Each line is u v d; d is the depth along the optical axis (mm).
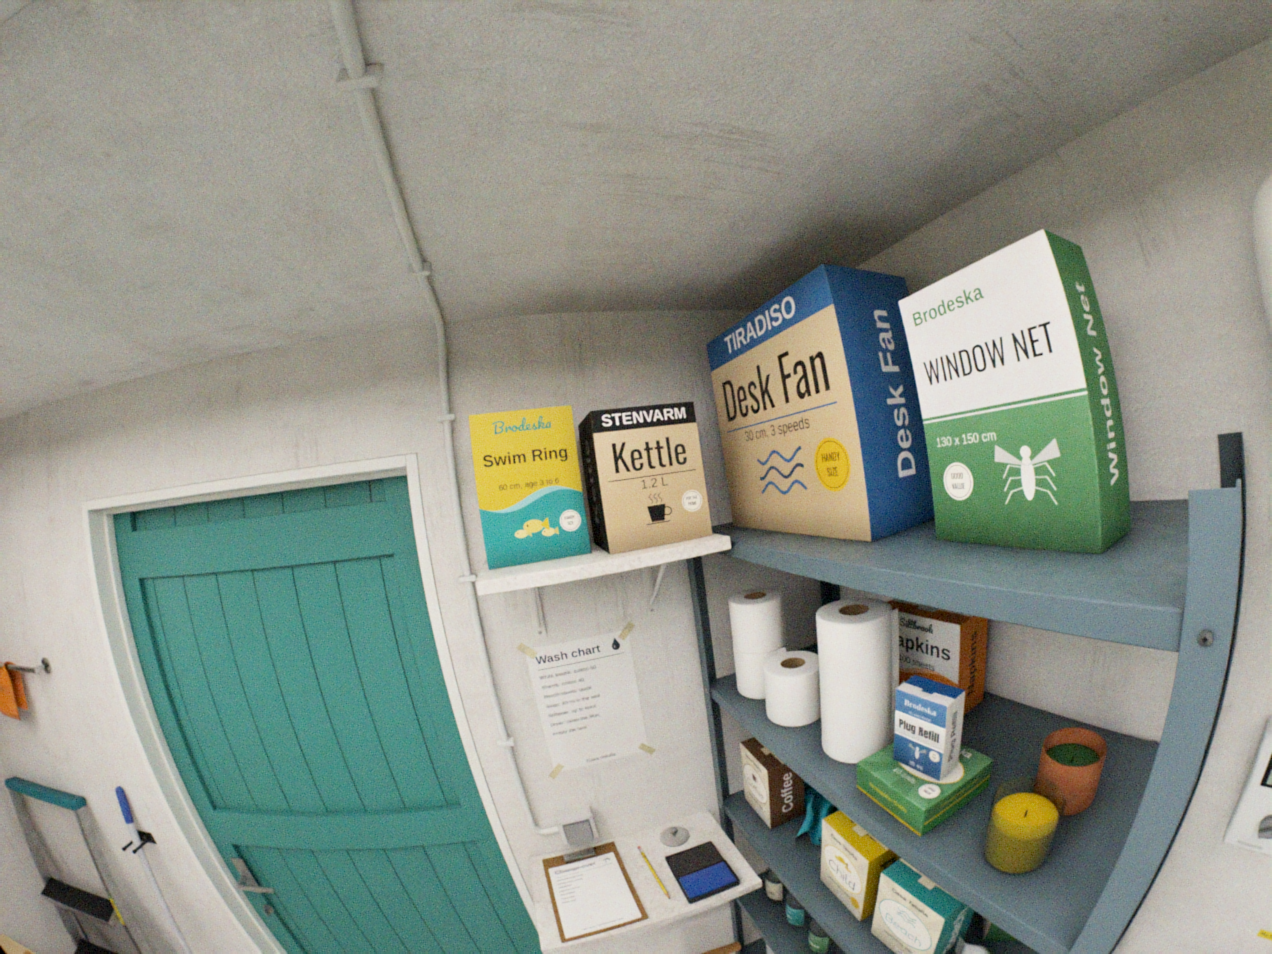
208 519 677
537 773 769
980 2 188
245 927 448
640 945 776
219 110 192
